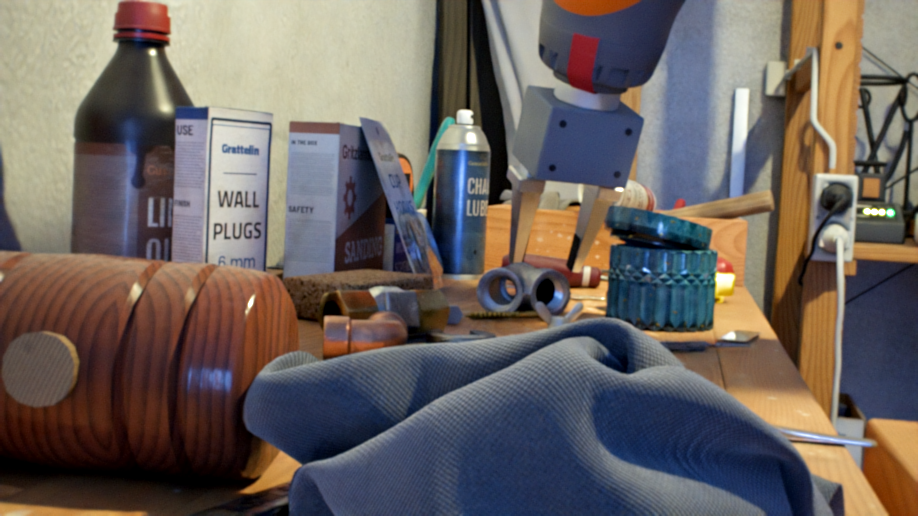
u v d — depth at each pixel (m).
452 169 1.123
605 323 0.300
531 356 0.268
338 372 0.317
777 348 0.742
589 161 0.906
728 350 0.722
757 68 1.973
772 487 0.280
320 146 0.909
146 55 0.658
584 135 0.895
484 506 0.250
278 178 1.197
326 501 0.282
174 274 0.355
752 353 0.714
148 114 0.641
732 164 1.959
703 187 2.004
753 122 1.980
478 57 1.877
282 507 0.319
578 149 0.899
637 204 1.303
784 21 1.959
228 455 0.342
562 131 0.889
